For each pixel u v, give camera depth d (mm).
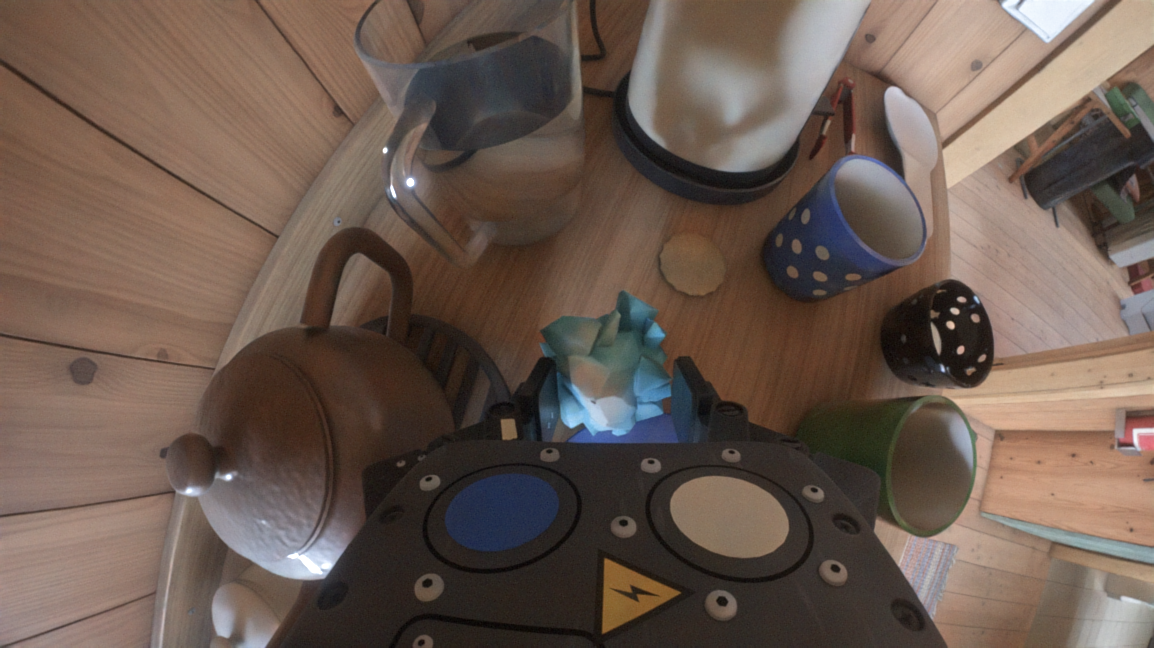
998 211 1272
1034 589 774
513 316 249
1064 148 1123
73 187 73
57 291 76
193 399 171
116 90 75
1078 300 1127
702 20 147
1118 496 402
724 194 250
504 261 260
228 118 137
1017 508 759
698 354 240
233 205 164
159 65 88
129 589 118
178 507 158
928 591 859
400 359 153
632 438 214
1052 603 727
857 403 183
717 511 50
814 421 206
